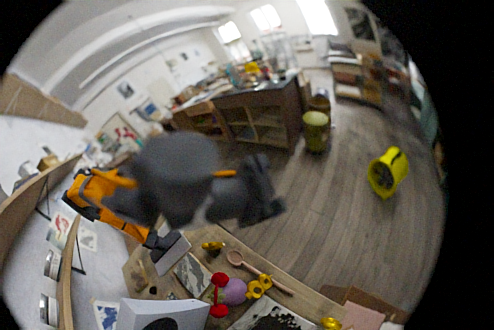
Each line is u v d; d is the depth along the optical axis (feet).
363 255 1.754
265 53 12.633
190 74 17.274
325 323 0.377
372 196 2.269
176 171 0.287
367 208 2.265
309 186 3.908
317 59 8.609
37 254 0.563
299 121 4.811
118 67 10.327
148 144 0.327
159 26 6.960
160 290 1.418
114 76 10.749
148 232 1.487
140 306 0.580
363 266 1.592
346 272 1.864
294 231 3.426
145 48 10.702
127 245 2.884
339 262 2.154
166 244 1.733
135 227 1.253
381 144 2.473
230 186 0.549
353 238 2.213
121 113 13.716
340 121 4.384
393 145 1.942
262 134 5.893
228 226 4.693
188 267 1.399
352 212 2.579
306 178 4.125
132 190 0.477
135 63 11.561
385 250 1.256
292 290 0.813
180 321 0.706
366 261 1.597
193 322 0.814
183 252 1.609
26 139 1.012
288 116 3.722
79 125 7.334
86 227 2.114
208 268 1.360
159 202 0.394
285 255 3.172
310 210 3.481
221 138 7.853
